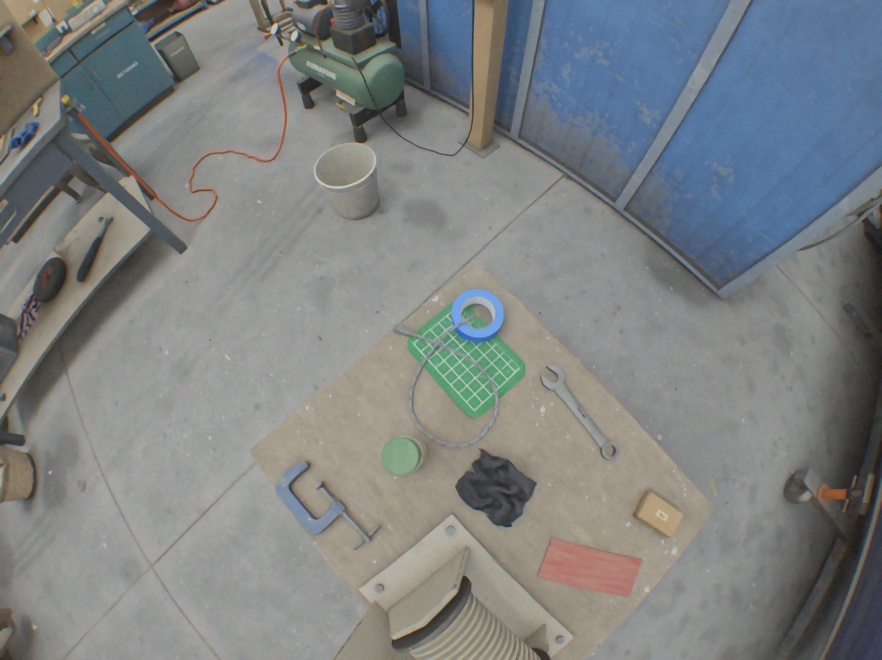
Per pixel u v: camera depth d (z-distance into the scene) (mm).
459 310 758
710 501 1043
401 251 1440
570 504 647
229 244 1487
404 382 747
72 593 873
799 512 971
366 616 521
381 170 1608
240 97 1935
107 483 1096
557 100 1259
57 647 724
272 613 950
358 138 1652
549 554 610
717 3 556
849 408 1105
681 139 981
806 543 912
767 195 848
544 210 1503
